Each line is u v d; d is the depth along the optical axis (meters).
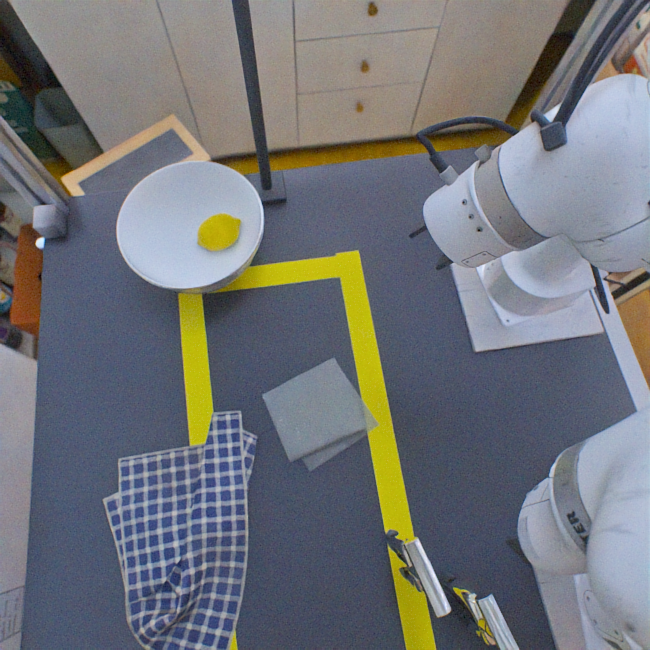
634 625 0.173
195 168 0.684
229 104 1.561
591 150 0.261
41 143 1.741
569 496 0.244
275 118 1.652
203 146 1.749
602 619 0.527
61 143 1.663
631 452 0.209
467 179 0.331
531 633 0.567
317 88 1.553
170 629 0.555
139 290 0.713
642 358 1.384
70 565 0.584
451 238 0.358
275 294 0.714
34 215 0.714
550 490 0.260
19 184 0.670
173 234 0.726
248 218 0.708
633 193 0.267
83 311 0.700
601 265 0.312
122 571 0.581
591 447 0.244
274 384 0.667
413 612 0.572
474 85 1.643
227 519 0.592
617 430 0.233
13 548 0.919
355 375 0.673
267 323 0.698
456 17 1.382
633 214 0.274
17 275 1.385
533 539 0.277
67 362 0.673
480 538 0.602
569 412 0.659
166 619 0.537
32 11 1.192
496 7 1.372
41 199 0.721
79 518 0.603
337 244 0.744
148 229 0.699
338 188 0.780
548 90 0.700
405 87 1.605
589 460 0.238
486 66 1.571
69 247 0.736
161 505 0.603
